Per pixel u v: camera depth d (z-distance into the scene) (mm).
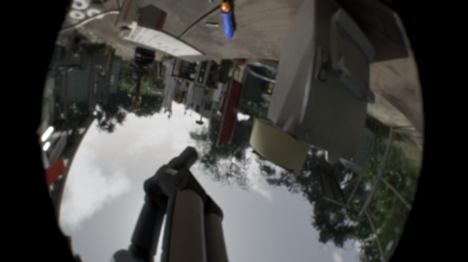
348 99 56
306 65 66
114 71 4210
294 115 76
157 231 53
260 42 205
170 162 100
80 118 1546
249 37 201
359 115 56
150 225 51
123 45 2347
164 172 67
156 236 50
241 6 117
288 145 70
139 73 2371
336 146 64
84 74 1503
